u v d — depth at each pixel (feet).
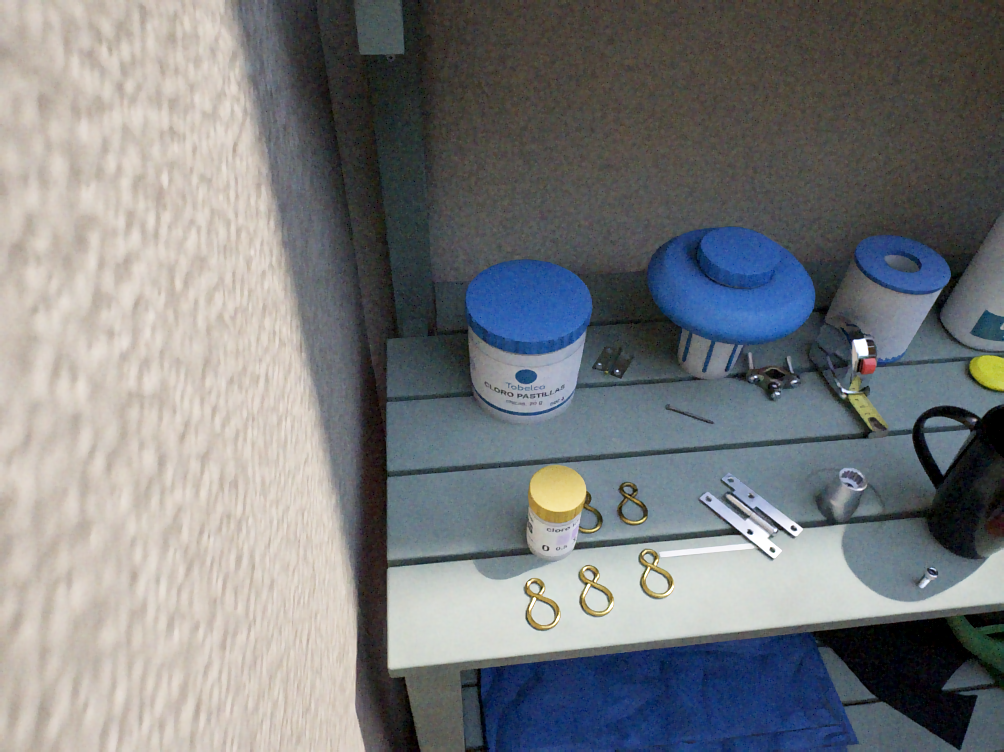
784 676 3.573
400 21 1.448
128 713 0.589
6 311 0.459
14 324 0.466
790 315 2.135
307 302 1.581
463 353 2.533
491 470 2.194
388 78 2.068
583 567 1.968
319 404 1.647
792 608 1.917
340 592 1.765
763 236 2.248
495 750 3.289
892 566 2.011
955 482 1.923
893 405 2.426
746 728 3.410
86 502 0.544
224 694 0.835
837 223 2.887
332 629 1.611
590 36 2.230
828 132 2.579
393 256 2.522
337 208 2.247
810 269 2.920
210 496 0.834
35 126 0.509
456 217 2.649
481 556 2.029
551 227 2.733
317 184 1.855
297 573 1.282
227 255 0.974
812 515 2.118
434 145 2.431
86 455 0.549
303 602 1.316
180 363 0.766
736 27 2.264
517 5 2.138
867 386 2.409
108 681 0.559
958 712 3.499
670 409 2.384
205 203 0.892
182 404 0.763
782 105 2.480
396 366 2.480
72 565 0.518
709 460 2.245
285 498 1.227
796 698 3.503
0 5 0.476
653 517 2.097
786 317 2.128
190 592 0.748
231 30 1.081
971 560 2.032
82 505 0.538
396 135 2.197
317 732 1.362
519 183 2.577
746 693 3.512
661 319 2.704
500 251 2.786
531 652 1.817
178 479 0.737
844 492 2.026
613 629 1.863
